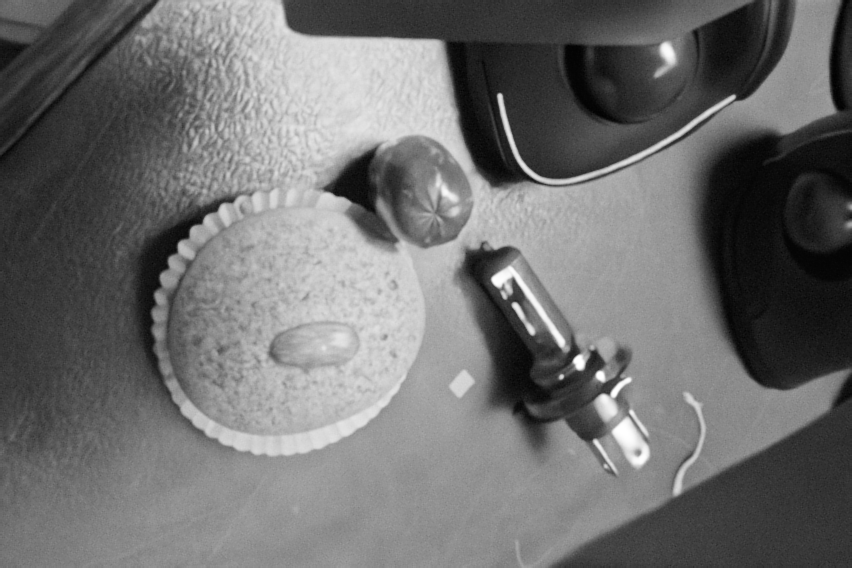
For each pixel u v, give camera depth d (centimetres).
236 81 17.0
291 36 17.5
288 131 17.9
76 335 16.1
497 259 20.7
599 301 25.4
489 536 24.7
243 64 17.0
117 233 16.2
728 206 27.9
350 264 17.8
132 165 16.1
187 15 16.0
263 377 17.1
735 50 18.1
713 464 31.4
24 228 15.1
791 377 30.3
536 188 22.7
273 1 17.0
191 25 16.1
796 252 26.3
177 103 16.3
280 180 18.1
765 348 29.4
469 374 22.8
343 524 21.3
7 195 14.7
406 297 19.0
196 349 16.3
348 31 7.3
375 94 19.0
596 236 24.6
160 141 16.3
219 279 16.3
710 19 9.6
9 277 15.1
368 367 18.7
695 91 19.4
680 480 30.0
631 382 27.2
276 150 17.9
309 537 20.7
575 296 24.7
